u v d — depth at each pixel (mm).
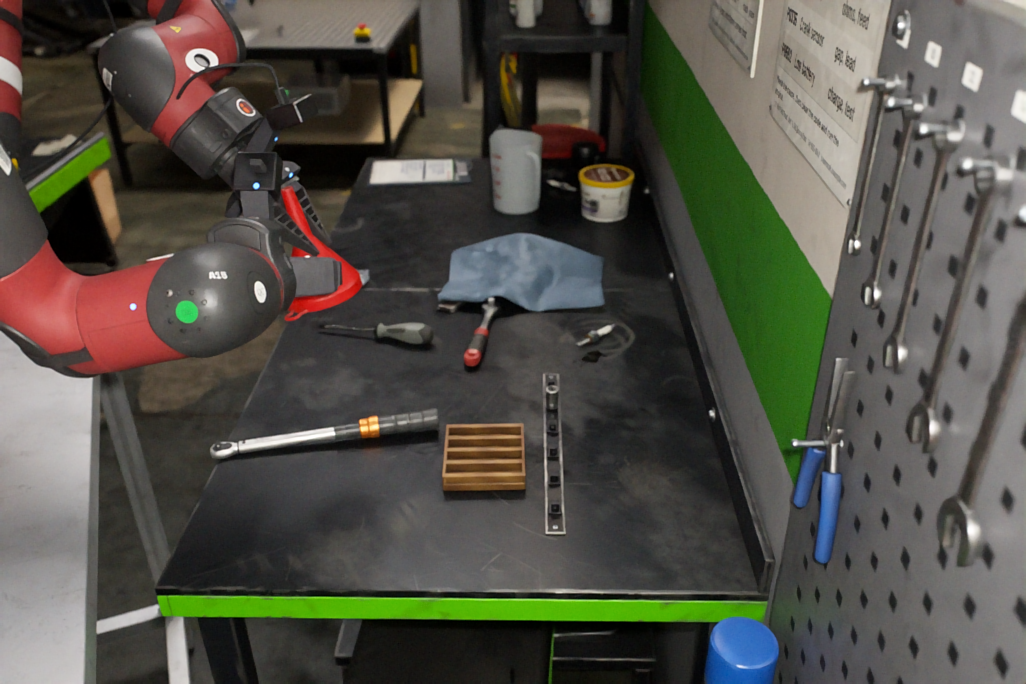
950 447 510
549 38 2125
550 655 1478
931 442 517
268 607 990
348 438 1214
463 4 5545
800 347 871
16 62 1167
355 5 5080
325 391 1315
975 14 483
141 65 982
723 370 1222
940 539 502
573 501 1098
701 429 1226
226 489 1123
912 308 562
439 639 1481
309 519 1074
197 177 4673
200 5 1086
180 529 2344
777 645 816
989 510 467
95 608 973
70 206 3521
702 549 1024
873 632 624
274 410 1273
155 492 2474
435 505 1094
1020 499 437
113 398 1641
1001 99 456
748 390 1080
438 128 5384
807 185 850
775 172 963
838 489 682
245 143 1050
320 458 1177
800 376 870
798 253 878
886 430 603
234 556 1021
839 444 680
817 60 808
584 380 1335
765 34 1007
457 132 5312
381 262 1698
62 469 1109
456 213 1907
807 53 837
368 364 1379
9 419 1204
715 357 1276
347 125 4670
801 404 867
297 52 4150
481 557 1016
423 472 1150
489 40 2126
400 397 1300
